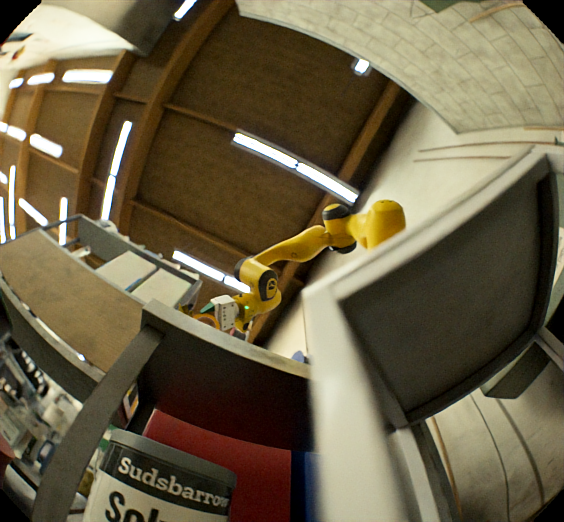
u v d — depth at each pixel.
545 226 0.132
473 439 0.537
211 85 3.204
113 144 3.617
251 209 4.328
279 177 4.042
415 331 0.206
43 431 0.366
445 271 0.175
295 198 4.210
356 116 3.435
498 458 0.333
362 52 1.226
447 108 1.280
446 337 0.212
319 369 0.111
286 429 0.537
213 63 2.968
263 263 0.794
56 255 0.883
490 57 0.409
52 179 3.808
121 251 1.489
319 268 4.269
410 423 0.270
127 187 3.706
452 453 0.587
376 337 0.209
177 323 0.377
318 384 0.102
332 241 0.823
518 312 0.199
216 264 4.872
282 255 0.815
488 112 0.898
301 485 0.633
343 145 3.714
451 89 1.006
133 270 1.266
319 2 0.751
